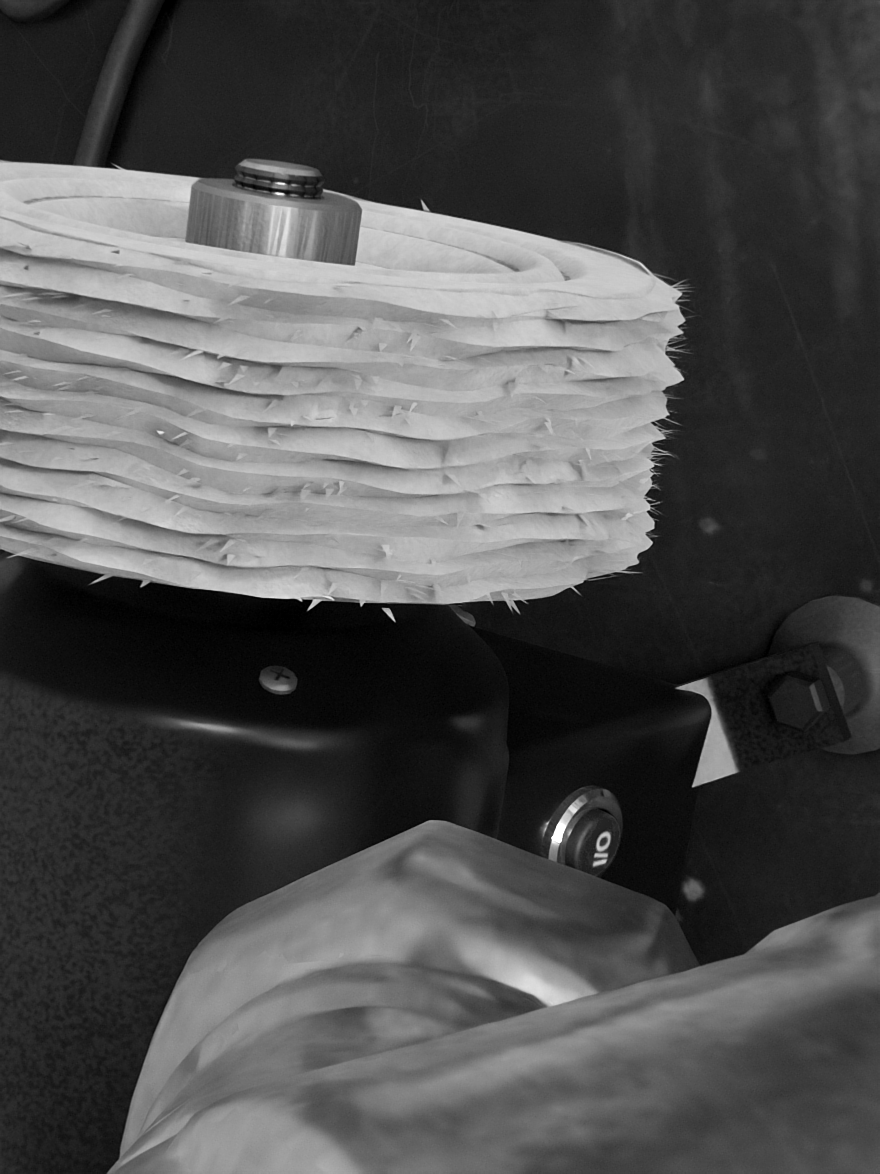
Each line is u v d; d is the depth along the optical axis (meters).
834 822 0.425
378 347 0.274
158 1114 0.135
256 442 0.273
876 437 0.409
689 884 0.442
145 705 0.298
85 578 0.318
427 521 0.284
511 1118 0.102
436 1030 0.128
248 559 0.276
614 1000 0.116
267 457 0.274
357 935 0.138
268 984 0.139
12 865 0.305
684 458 0.428
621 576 0.438
